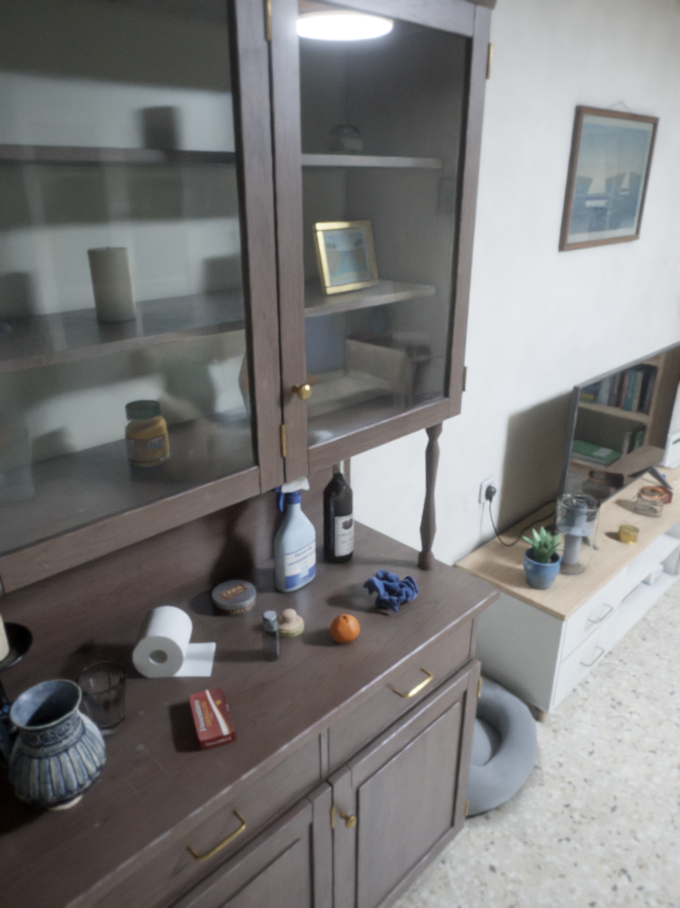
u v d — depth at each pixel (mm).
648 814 1936
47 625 1224
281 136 893
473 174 1209
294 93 889
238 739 1087
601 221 2363
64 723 908
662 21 2293
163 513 928
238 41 811
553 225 2156
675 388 2789
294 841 1218
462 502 2237
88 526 852
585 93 2072
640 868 1784
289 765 1164
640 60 2260
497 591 1481
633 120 2319
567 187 2139
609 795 1995
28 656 1214
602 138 2205
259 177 887
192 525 1401
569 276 2328
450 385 1346
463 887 1736
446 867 1787
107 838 923
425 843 1634
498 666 2272
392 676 1253
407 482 1972
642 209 2549
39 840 921
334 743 1248
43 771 901
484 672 2328
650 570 2613
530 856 1816
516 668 2214
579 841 1857
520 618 2143
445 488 2134
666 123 2537
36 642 1217
